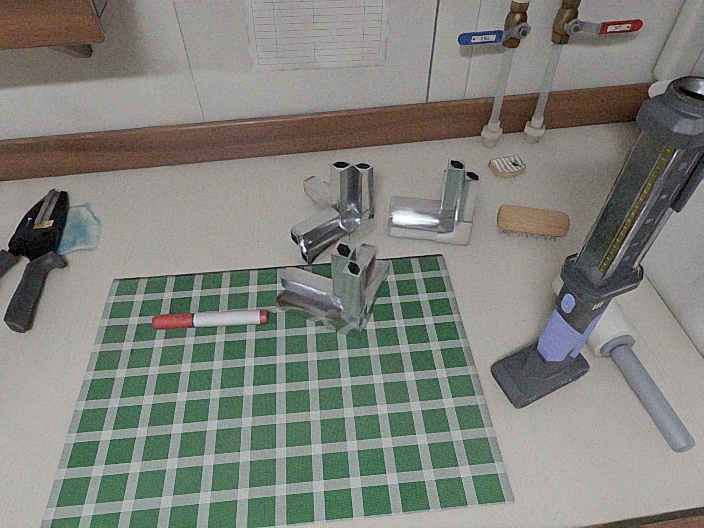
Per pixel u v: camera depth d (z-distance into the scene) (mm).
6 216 746
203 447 511
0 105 722
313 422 528
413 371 567
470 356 578
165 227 728
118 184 794
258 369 570
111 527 462
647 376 524
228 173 810
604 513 470
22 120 743
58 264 663
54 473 498
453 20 727
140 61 705
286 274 609
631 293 641
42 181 800
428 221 702
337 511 469
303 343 592
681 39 767
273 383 558
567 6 697
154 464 500
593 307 441
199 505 474
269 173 809
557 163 820
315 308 600
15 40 510
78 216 745
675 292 603
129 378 564
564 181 790
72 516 468
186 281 658
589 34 775
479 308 627
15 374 571
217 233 719
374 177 800
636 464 499
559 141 860
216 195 774
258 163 827
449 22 728
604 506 474
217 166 822
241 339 597
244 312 603
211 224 732
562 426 525
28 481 493
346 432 520
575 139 864
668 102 309
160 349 589
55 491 483
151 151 797
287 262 681
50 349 593
